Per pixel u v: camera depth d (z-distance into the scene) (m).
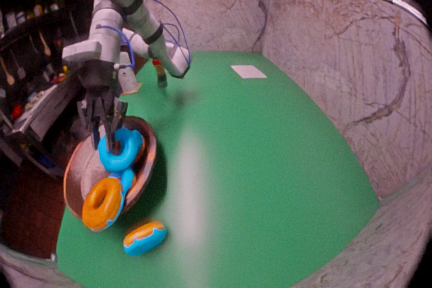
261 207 0.279
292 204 0.276
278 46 0.892
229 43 1.119
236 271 0.191
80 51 0.112
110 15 0.144
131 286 0.152
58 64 1.452
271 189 0.307
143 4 0.198
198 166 0.354
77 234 0.189
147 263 0.192
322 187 0.295
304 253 0.193
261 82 0.715
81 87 0.885
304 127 0.468
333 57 0.425
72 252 0.154
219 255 0.214
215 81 0.693
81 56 0.124
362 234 0.154
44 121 0.488
